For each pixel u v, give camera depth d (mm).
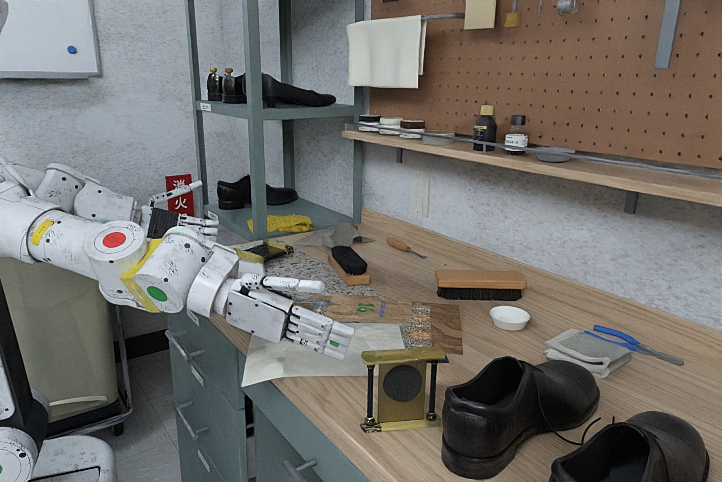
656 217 1017
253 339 987
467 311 1117
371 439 731
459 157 1232
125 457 1942
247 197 1912
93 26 2166
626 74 998
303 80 1964
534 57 1148
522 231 1271
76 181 1185
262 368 902
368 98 1669
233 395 1106
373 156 1694
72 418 1891
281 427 928
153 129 2397
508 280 1153
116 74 2266
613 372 900
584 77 1064
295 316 743
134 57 2288
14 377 1104
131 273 755
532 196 1233
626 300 1061
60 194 1157
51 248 777
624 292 1090
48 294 1742
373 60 1460
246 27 1427
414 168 1546
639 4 962
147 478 1845
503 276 1172
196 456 1415
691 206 965
